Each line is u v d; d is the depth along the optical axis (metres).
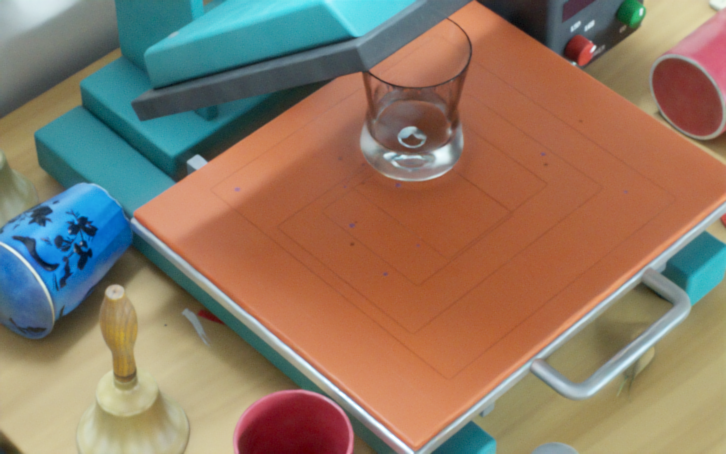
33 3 1.586
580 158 1.437
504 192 1.413
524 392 1.413
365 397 1.283
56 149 1.511
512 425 1.392
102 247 1.438
